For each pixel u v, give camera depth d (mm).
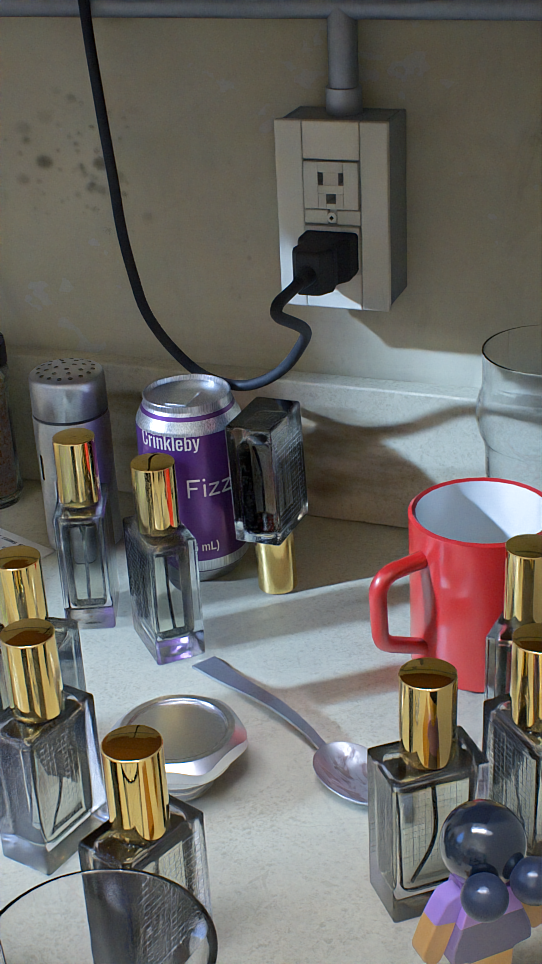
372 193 847
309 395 949
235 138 911
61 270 999
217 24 882
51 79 938
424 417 927
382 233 856
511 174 859
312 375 957
